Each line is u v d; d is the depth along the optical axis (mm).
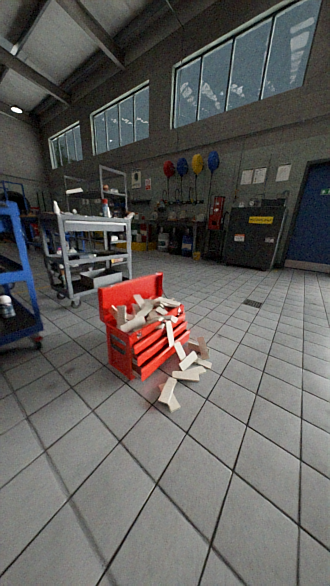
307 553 476
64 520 511
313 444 721
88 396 876
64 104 7286
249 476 619
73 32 4855
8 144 8209
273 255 3472
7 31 5013
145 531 499
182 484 593
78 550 466
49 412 796
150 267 3571
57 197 9504
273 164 3671
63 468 618
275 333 1485
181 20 4047
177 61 4307
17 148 8476
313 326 1622
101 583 424
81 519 515
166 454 668
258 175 3867
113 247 6206
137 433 731
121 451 671
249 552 474
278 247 3789
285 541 493
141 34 4677
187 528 507
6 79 6689
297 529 514
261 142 3703
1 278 932
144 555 463
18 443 681
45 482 583
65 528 498
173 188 5197
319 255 3690
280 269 3929
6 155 8242
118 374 1012
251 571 448
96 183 7264
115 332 952
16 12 4529
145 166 5606
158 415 804
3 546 466
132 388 932
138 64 4929
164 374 1026
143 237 5762
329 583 437
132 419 783
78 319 1559
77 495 559
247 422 793
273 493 582
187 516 528
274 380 1020
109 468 623
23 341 1248
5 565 441
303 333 1506
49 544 472
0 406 812
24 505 534
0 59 5319
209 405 860
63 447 675
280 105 3394
